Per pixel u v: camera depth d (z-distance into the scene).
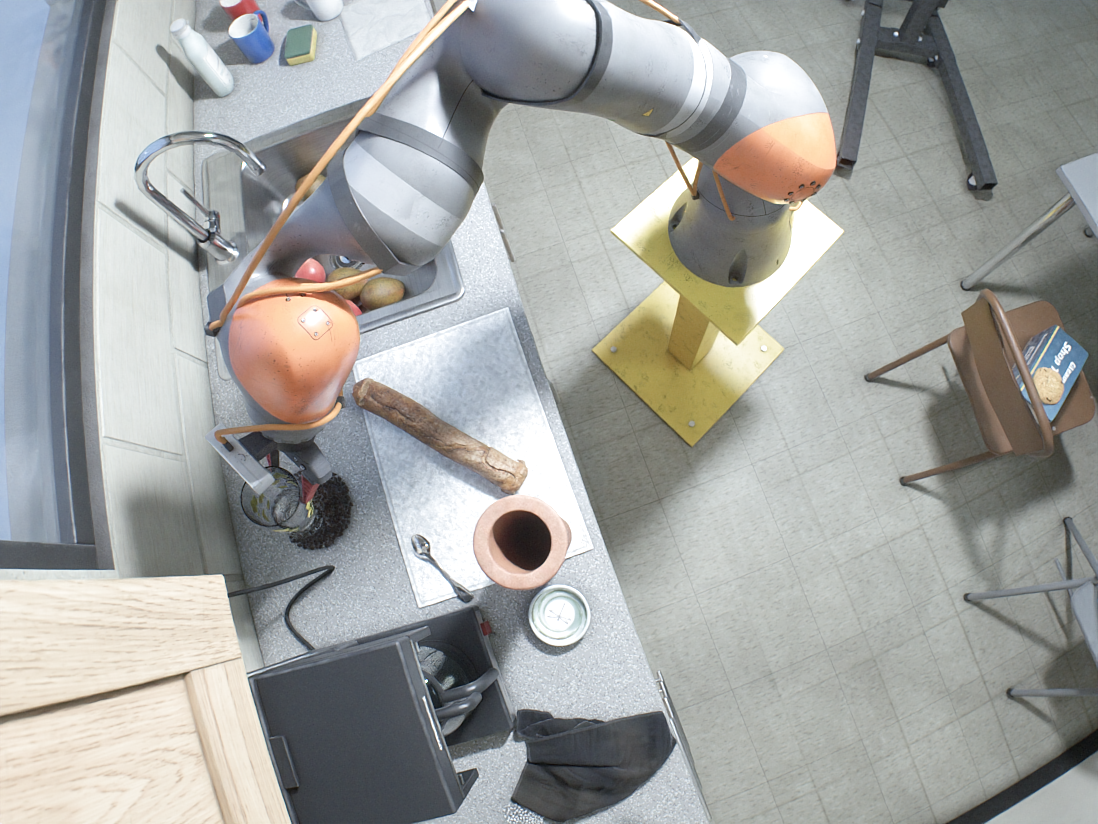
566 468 1.029
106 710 0.282
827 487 1.871
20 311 0.809
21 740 0.217
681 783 0.842
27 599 0.256
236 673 0.411
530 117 2.378
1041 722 1.566
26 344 0.789
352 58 1.358
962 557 1.774
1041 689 1.502
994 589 1.732
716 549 1.812
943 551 1.784
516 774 0.849
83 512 0.683
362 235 0.554
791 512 1.846
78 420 0.735
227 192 1.233
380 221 0.553
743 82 0.741
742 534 1.826
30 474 0.717
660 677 1.329
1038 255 2.146
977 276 1.995
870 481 1.873
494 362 1.092
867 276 2.124
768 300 1.178
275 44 1.387
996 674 1.634
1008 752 1.540
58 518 0.659
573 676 0.907
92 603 0.303
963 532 1.803
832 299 2.095
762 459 1.908
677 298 2.090
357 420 1.060
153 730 0.310
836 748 1.582
